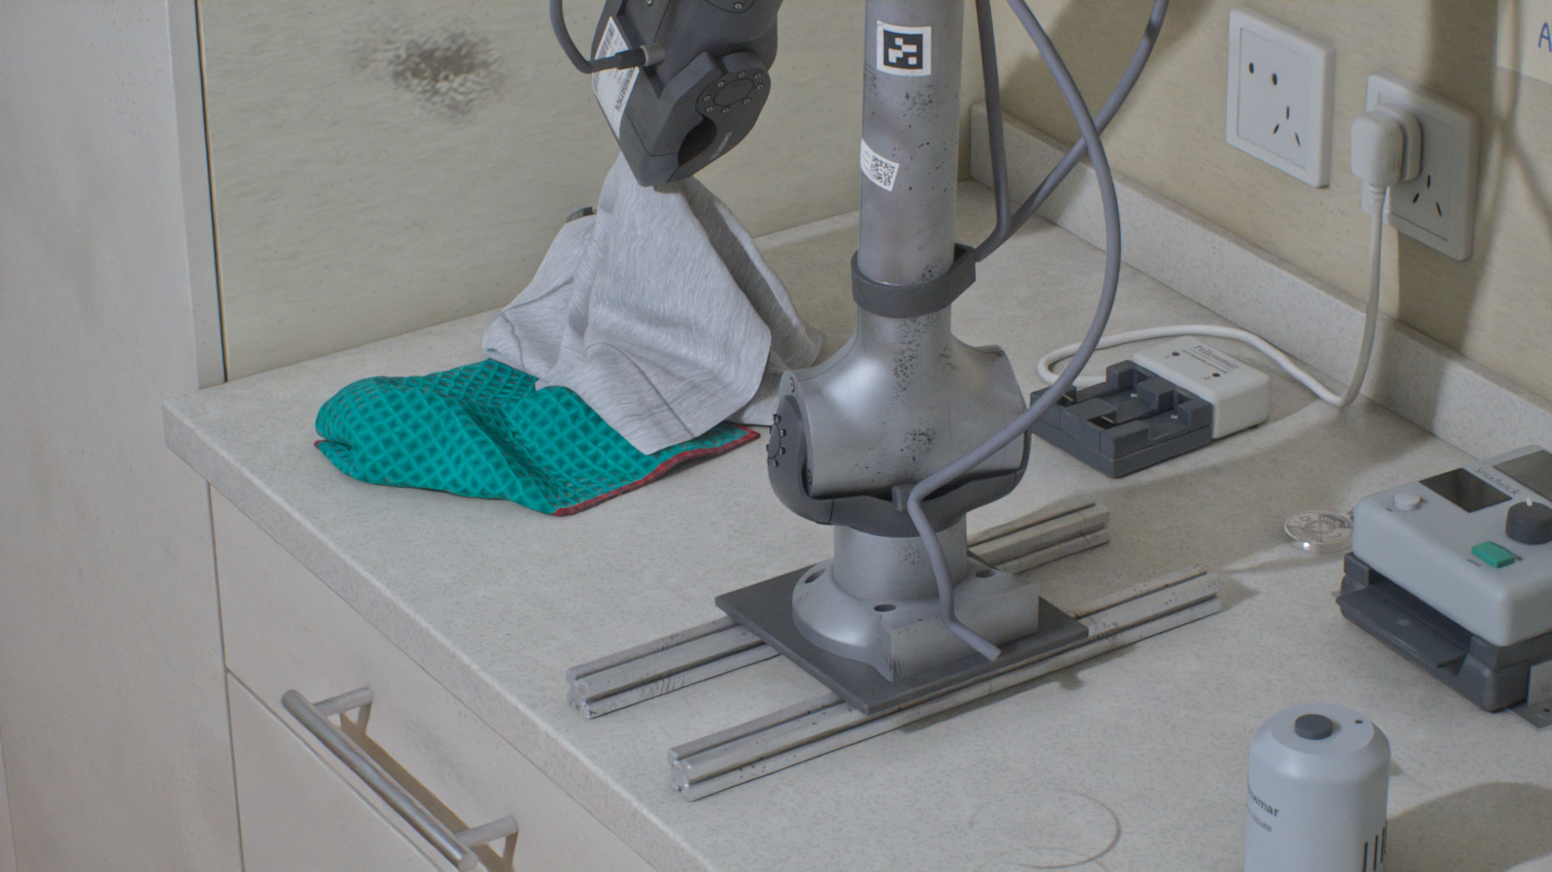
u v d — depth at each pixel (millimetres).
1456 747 1928
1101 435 2178
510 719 1993
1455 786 1897
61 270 2452
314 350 2340
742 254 2279
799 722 1921
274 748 2350
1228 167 2344
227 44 2233
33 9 2381
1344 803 1758
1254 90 2291
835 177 2503
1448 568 1956
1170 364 2241
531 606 2069
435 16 2300
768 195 2480
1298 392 2277
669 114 2143
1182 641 2026
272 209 2289
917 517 1922
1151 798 1893
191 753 2474
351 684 2224
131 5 2247
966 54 2523
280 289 2312
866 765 1924
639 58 2135
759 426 2250
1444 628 1976
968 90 2535
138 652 2509
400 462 2177
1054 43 2463
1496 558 1943
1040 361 2306
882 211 1873
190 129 2242
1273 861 1780
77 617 2592
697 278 2237
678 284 2239
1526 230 2132
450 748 2130
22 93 2433
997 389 1937
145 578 2464
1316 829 1763
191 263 2275
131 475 2438
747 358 2238
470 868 2054
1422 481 2023
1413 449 2211
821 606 1979
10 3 2412
